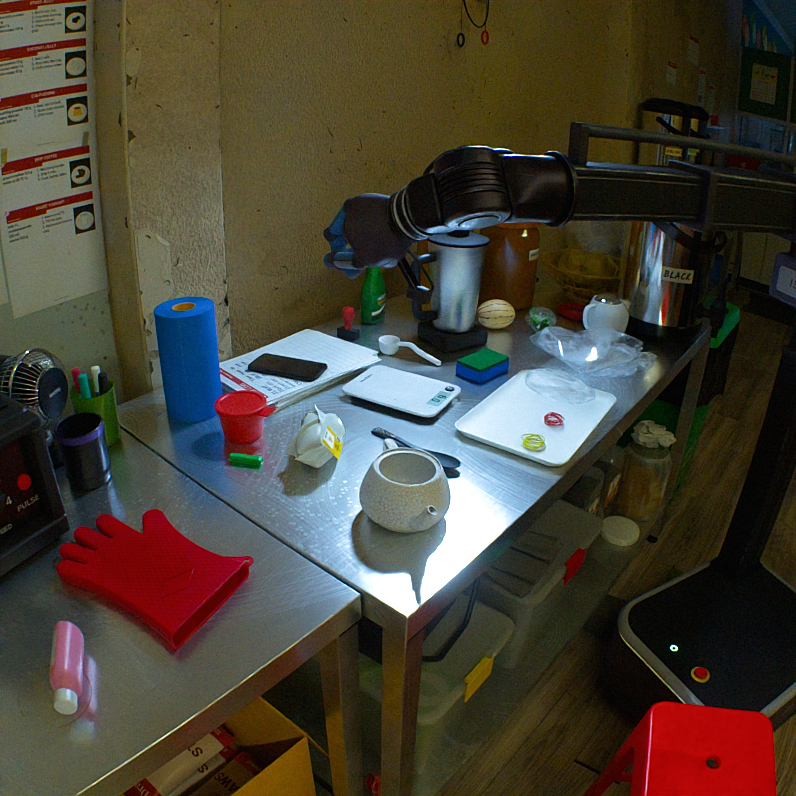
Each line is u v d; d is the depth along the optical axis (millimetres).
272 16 1288
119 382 1322
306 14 1357
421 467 969
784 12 5454
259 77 1333
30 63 911
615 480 1885
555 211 648
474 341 1479
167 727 593
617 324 1477
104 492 949
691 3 3367
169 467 1021
